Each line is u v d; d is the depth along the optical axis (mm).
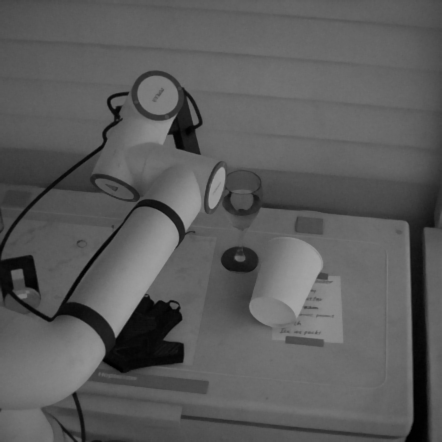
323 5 1816
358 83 1930
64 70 2000
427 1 1780
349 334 1712
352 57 1885
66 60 1985
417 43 1847
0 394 1062
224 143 2084
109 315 1136
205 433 1670
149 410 1606
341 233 1912
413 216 2146
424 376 2051
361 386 1623
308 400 1601
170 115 1382
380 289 1796
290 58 1917
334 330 1719
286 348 1687
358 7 1808
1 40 1975
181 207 1282
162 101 1384
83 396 1627
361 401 1599
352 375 1641
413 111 1963
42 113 2085
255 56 1925
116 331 1148
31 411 1296
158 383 1624
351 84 1934
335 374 1643
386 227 1927
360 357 1672
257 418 1613
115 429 1700
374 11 1808
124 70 1983
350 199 2141
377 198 2130
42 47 1973
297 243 1728
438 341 1816
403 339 1703
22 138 2144
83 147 2138
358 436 1622
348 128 2008
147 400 1618
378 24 1835
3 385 1056
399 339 1703
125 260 1190
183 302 1768
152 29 1906
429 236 2039
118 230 1289
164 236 1243
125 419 1608
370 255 1866
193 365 1657
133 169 1349
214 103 2015
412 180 2077
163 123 1393
